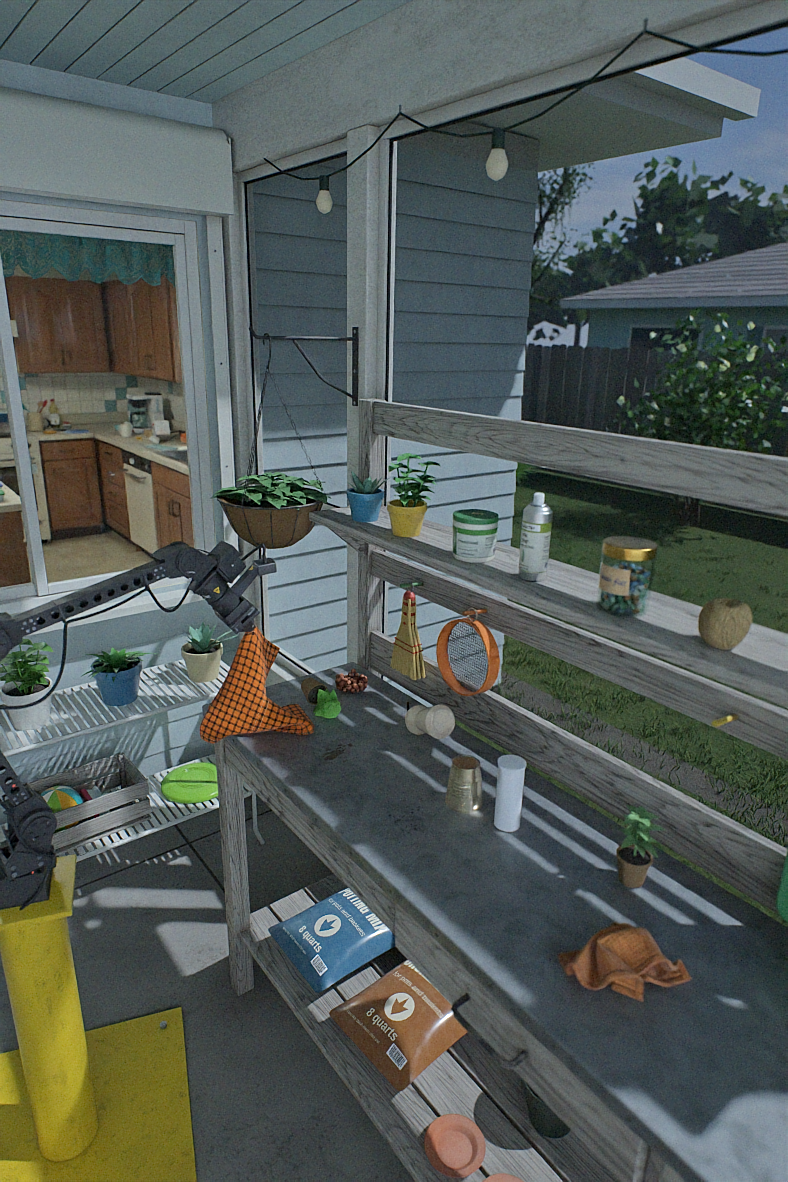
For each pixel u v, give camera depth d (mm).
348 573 2165
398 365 2984
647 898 1228
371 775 1549
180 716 2821
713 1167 831
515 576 1385
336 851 1440
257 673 1673
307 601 3029
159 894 2450
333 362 2799
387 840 1352
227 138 2255
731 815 2931
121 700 2291
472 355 3212
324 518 1784
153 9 1622
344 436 2927
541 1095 1037
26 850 1416
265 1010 2042
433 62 1536
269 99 2037
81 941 2255
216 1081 1846
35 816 1420
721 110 2927
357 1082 1623
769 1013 1023
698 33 1139
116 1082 1825
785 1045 977
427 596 1780
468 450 1574
